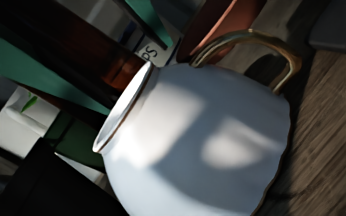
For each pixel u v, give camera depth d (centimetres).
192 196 14.8
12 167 65.7
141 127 15.5
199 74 16.5
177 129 15.0
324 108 14.9
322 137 14.0
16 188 20.2
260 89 17.1
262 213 14.5
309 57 18.2
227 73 17.1
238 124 15.2
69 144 34.6
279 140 15.4
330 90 15.2
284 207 13.6
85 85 12.8
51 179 21.9
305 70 18.0
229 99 15.7
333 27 16.4
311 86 16.7
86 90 12.9
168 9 79.9
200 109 15.2
